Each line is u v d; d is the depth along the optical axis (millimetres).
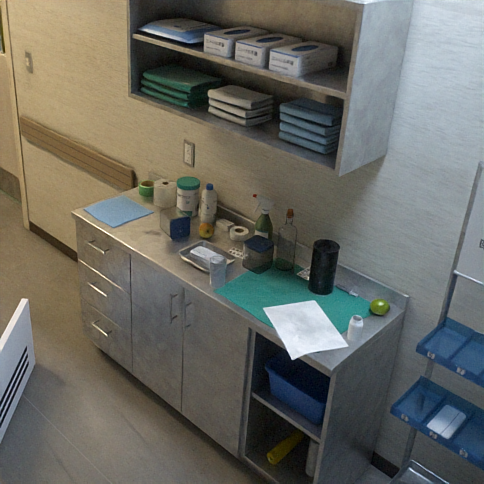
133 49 2659
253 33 2387
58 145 3837
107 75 3321
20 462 2747
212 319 2509
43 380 3196
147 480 2691
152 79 2655
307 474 2606
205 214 2930
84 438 2878
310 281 2473
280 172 2669
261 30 2441
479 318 2217
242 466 2775
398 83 2153
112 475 2706
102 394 3126
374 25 1911
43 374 3234
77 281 3985
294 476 2594
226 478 2716
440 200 2185
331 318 2343
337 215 2524
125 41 3130
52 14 3508
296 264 2665
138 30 2642
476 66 1959
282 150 2221
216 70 2734
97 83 3406
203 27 2545
